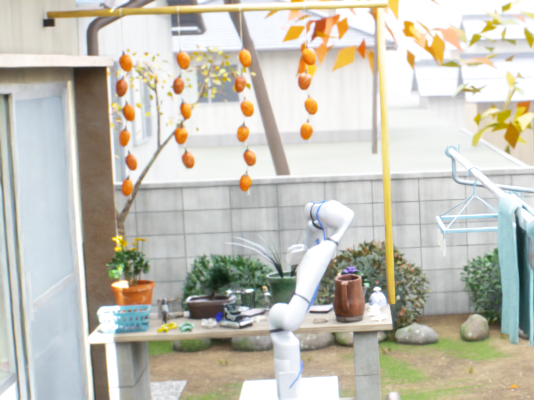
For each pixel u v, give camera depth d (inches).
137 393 194.94
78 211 222.26
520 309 140.59
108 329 191.28
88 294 223.53
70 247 220.35
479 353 364.27
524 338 381.33
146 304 201.38
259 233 411.28
